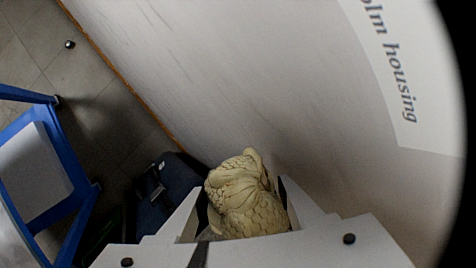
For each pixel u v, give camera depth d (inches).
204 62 9.05
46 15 39.98
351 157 5.38
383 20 2.31
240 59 6.77
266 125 8.68
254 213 6.88
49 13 40.12
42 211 31.70
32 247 14.12
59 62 41.92
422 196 3.48
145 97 36.91
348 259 2.79
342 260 2.82
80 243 42.74
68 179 35.53
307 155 7.54
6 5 36.59
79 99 43.69
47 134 34.64
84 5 20.58
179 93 16.32
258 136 10.18
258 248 3.76
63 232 44.31
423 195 3.44
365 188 5.61
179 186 25.39
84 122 44.29
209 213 8.43
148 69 18.80
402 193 4.15
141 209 28.83
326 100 4.86
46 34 40.50
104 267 3.84
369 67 3.19
